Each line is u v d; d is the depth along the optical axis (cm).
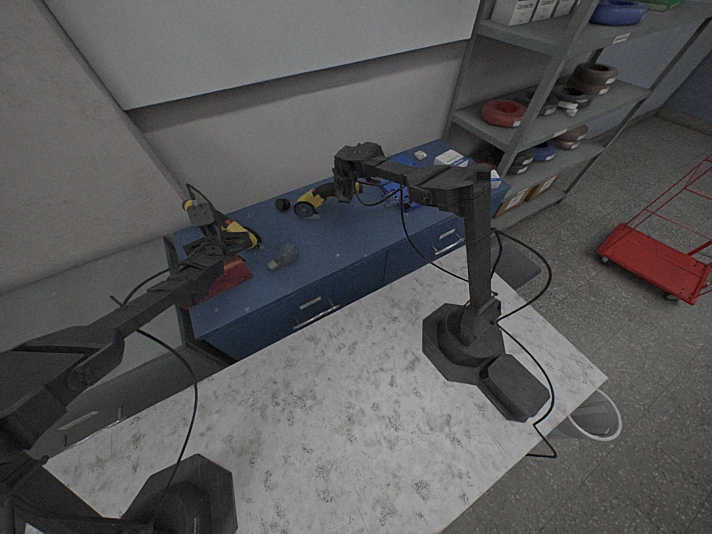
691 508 102.9
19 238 65.9
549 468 110.6
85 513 27.8
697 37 122.0
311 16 70.3
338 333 65.1
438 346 62.0
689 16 104.5
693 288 152.2
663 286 153.2
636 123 290.5
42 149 56.8
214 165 88.9
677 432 117.9
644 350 140.2
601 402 93.6
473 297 47.9
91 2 51.0
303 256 79.5
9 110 50.7
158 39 59.0
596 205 210.1
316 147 104.3
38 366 23.8
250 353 85.2
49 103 52.7
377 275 93.4
